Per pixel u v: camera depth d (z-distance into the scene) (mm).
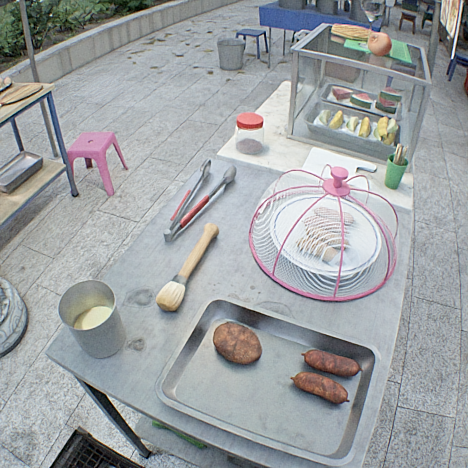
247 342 613
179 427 534
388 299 695
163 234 836
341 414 537
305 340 633
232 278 745
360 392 553
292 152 1104
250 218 867
